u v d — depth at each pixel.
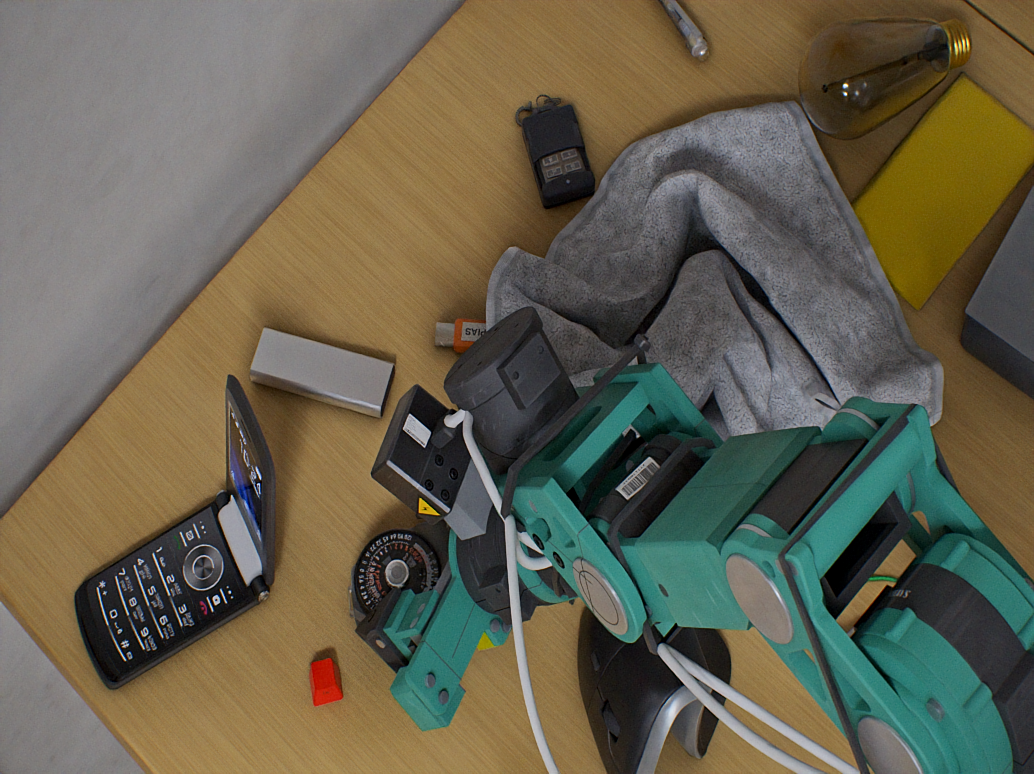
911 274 1.193
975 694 0.696
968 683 0.698
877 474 0.725
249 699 1.082
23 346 1.129
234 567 1.109
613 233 1.203
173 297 1.240
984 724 0.697
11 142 1.031
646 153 1.214
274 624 1.102
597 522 0.880
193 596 1.101
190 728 1.074
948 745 0.706
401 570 1.081
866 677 0.713
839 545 0.717
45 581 1.117
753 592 0.746
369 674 1.087
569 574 0.904
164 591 1.103
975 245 1.204
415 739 1.069
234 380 1.046
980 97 1.254
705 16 1.292
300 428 1.159
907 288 1.189
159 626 1.093
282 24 1.194
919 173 1.227
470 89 1.269
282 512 1.134
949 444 1.142
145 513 1.136
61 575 1.119
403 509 1.133
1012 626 0.707
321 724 1.074
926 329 1.178
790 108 1.237
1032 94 1.257
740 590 0.755
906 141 1.239
